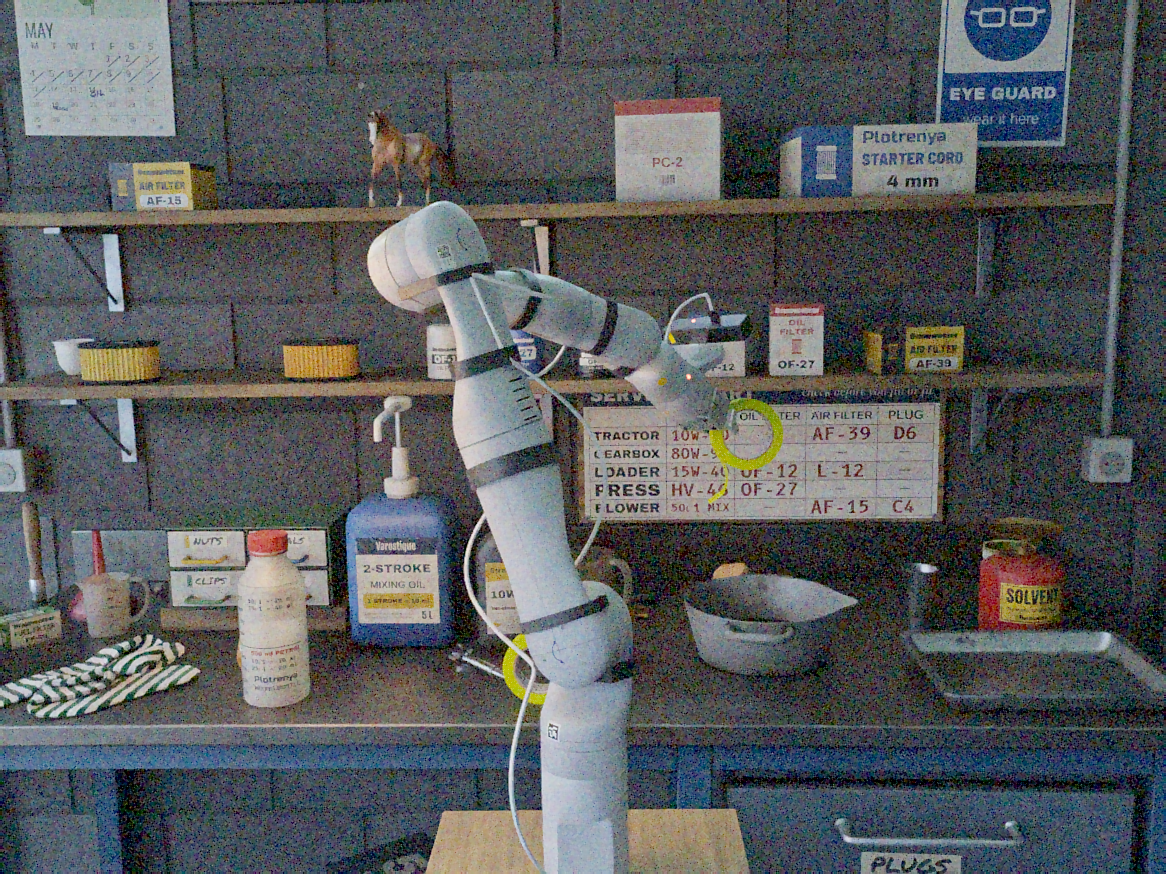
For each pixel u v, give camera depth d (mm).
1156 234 2030
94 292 2141
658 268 2082
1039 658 1710
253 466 2180
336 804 2284
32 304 2155
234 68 2064
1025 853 1543
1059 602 1788
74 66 2070
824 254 2064
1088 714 1518
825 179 1826
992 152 2020
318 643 1839
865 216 2049
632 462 2130
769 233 2063
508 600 1780
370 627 1796
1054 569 1783
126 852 2267
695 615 1693
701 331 1576
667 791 2246
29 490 2210
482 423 1156
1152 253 2036
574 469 2156
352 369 1934
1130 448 2046
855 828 1550
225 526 1880
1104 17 1976
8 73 2086
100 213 1864
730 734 1503
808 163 1820
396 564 1777
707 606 1819
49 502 2211
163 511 2209
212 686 1670
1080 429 2092
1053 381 1832
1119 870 1541
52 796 2311
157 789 2297
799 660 1656
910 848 1551
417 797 2273
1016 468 2114
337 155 2078
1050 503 2118
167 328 2145
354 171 2080
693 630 1726
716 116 1836
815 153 1818
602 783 1204
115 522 2212
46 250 2132
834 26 2000
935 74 2004
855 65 2009
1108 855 1538
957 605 1967
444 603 1787
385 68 2054
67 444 2191
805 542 2128
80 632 1920
